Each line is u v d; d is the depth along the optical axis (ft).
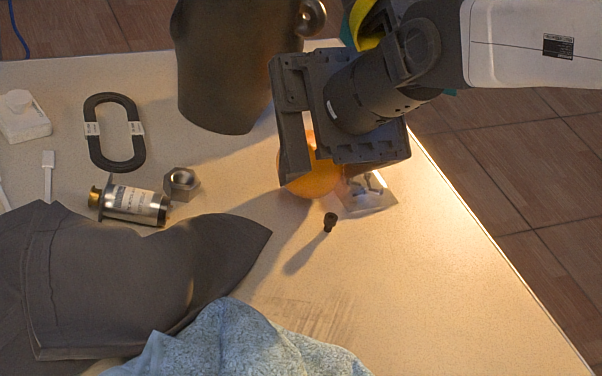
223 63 2.536
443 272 2.526
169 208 2.495
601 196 7.424
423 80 1.815
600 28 1.426
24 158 2.529
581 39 1.465
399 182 2.803
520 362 2.322
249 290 2.319
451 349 2.307
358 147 2.288
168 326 2.103
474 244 2.647
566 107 8.421
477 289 2.501
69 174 2.517
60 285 2.143
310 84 2.243
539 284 6.423
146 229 2.413
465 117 7.924
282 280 2.372
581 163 7.742
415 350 2.279
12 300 2.117
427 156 2.946
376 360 2.227
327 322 2.290
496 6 1.605
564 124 8.179
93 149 2.595
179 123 2.802
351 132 2.250
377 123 2.159
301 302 2.325
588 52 1.458
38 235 2.255
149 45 7.763
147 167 2.609
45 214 2.309
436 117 7.827
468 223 2.717
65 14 7.865
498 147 7.667
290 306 2.306
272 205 2.594
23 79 2.810
